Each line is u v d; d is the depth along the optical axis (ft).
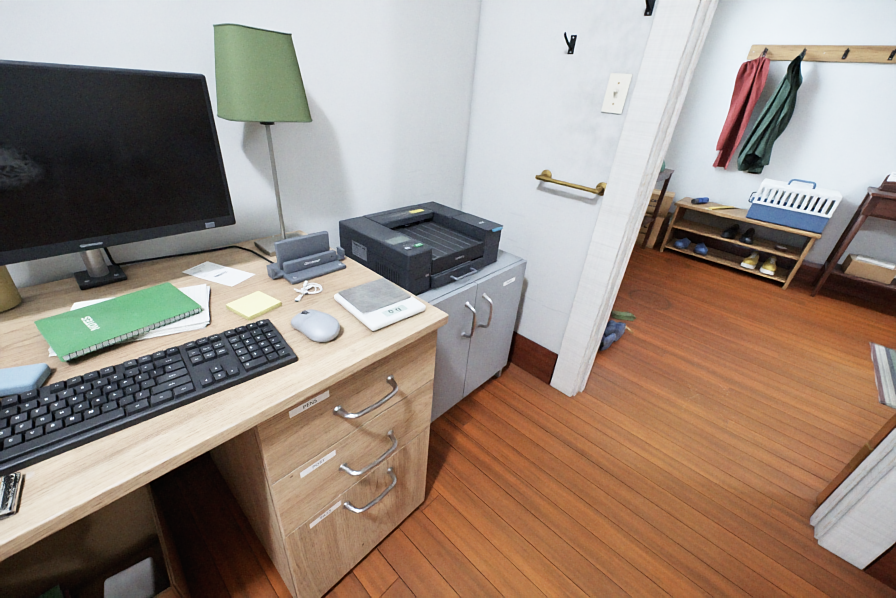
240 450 2.540
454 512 3.916
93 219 2.216
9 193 1.939
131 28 2.551
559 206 4.779
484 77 4.927
